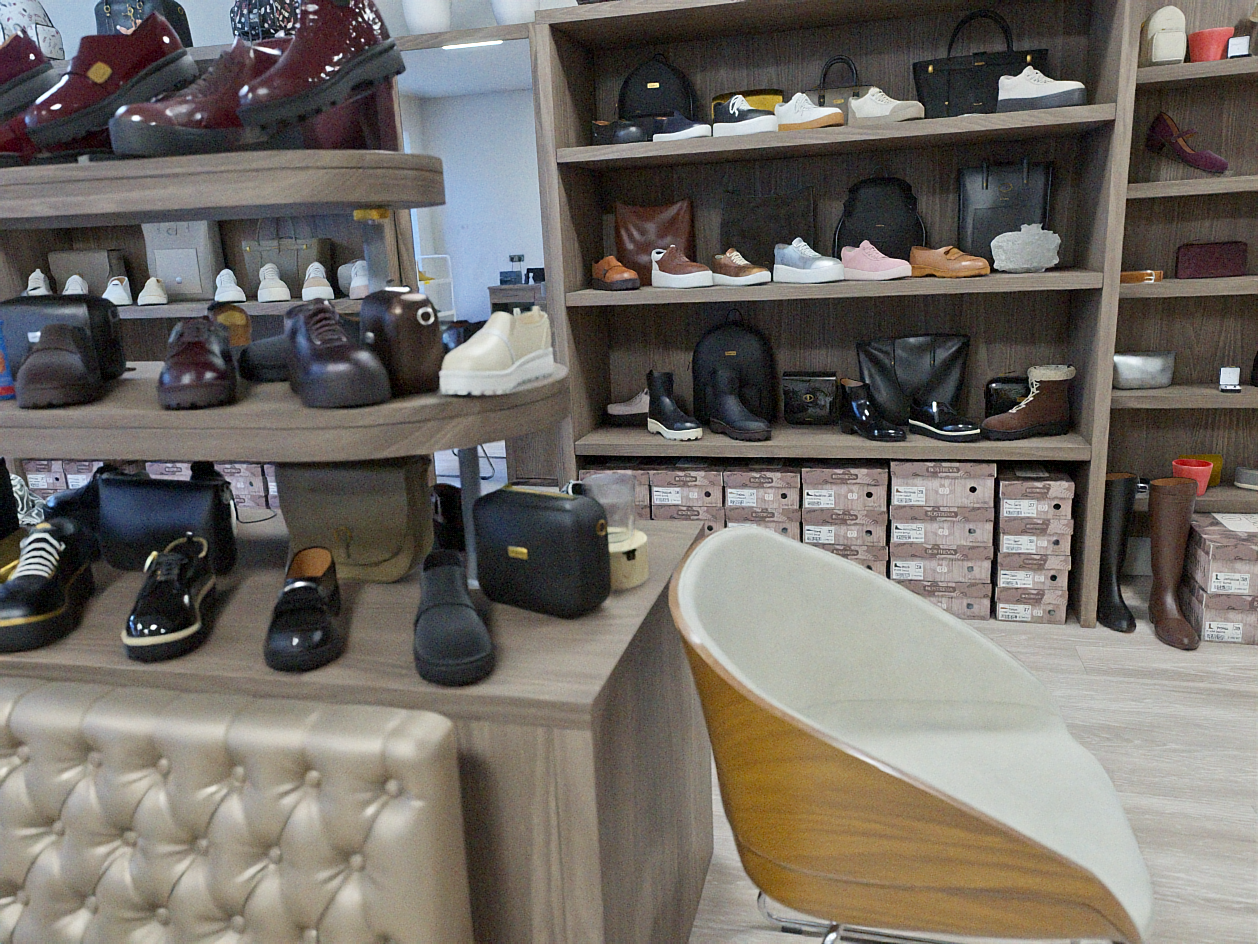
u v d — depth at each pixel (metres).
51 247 3.958
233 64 1.365
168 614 1.283
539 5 3.117
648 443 3.124
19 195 1.346
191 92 1.332
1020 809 1.323
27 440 1.335
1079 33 2.960
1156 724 2.341
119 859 1.122
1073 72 2.988
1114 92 2.599
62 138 1.381
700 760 1.779
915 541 2.983
